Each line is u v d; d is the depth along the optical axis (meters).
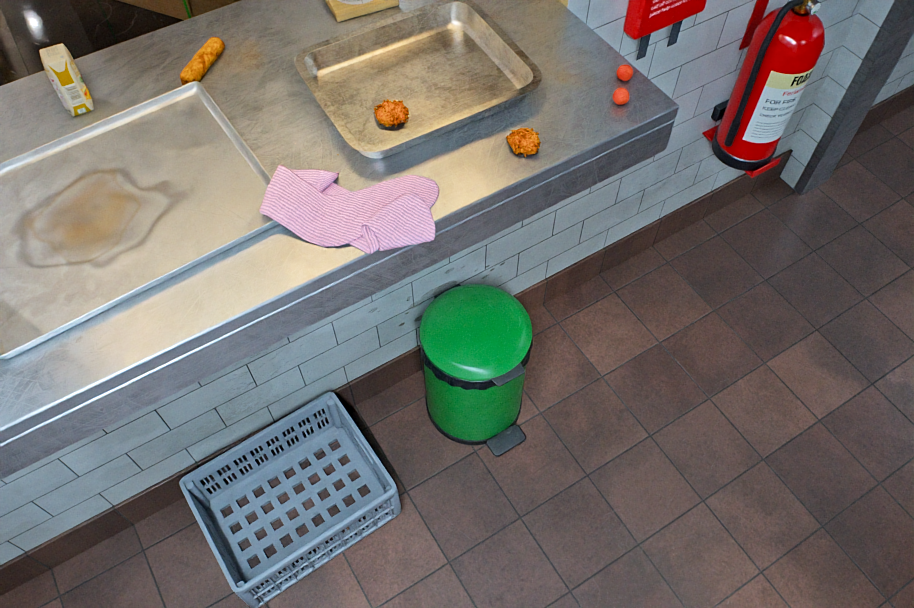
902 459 1.866
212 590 1.703
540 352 2.043
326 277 0.992
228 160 1.095
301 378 1.731
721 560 1.733
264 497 1.811
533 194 1.118
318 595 1.696
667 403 1.956
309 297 1.004
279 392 1.724
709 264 2.203
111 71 1.213
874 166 2.418
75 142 1.116
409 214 1.014
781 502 1.808
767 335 2.068
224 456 1.702
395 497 1.685
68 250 1.005
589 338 2.066
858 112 2.106
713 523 1.781
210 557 1.744
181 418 1.587
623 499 1.815
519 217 1.144
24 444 0.907
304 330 1.596
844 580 1.706
